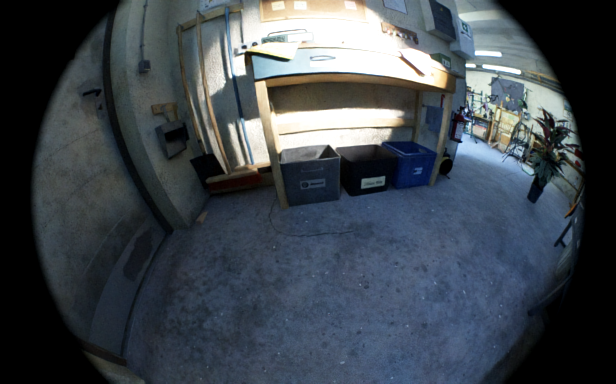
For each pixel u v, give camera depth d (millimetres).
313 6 488
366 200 970
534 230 363
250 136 1007
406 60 493
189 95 702
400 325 362
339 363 293
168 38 415
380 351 303
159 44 372
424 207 844
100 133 287
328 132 1065
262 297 517
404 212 834
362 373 250
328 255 666
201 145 902
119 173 456
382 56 489
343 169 1009
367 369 259
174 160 779
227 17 432
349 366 279
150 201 678
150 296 439
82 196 212
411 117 1035
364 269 584
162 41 381
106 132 327
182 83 677
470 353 153
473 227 623
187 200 892
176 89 688
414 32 568
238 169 1052
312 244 728
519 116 1175
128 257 444
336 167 862
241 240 778
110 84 233
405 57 463
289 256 680
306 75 563
